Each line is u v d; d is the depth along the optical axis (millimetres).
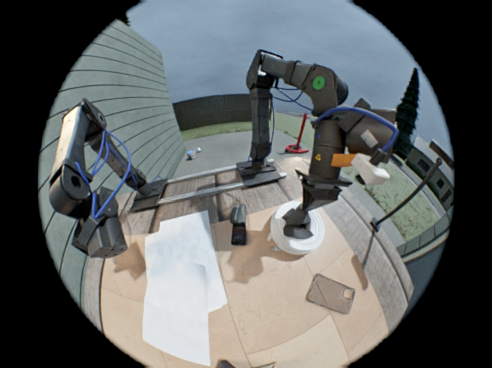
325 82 78
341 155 102
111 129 408
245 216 316
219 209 345
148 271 159
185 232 272
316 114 121
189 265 200
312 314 97
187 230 278
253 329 91
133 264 157
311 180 134
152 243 227
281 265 207
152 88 887
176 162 1923
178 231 272
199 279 176
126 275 120
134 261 165
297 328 78
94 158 275
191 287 158
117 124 467
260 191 408
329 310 91
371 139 62
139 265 162
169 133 1635
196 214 325
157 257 197
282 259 219
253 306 135
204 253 231
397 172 1945
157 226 276
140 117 794
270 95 246
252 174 447
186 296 138
